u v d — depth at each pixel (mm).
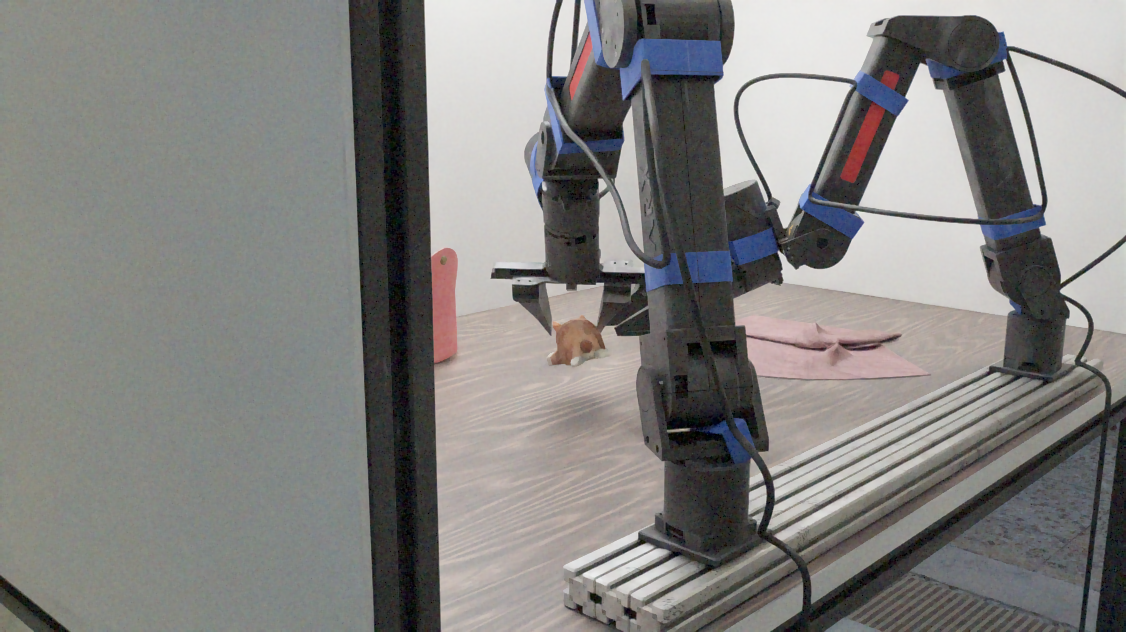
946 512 967
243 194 502
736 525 762
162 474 608
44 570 764
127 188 582
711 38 780
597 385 1282
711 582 723
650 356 785
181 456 589
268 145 481
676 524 766
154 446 610
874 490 882
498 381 1298
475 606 752
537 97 1693
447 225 1598
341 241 455
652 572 735
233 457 549
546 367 1359
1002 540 2785
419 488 502
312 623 521
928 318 1630
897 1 1683
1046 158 1568
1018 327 1208
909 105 1697
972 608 2419
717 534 757
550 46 960
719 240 773
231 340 531
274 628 548
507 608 749
